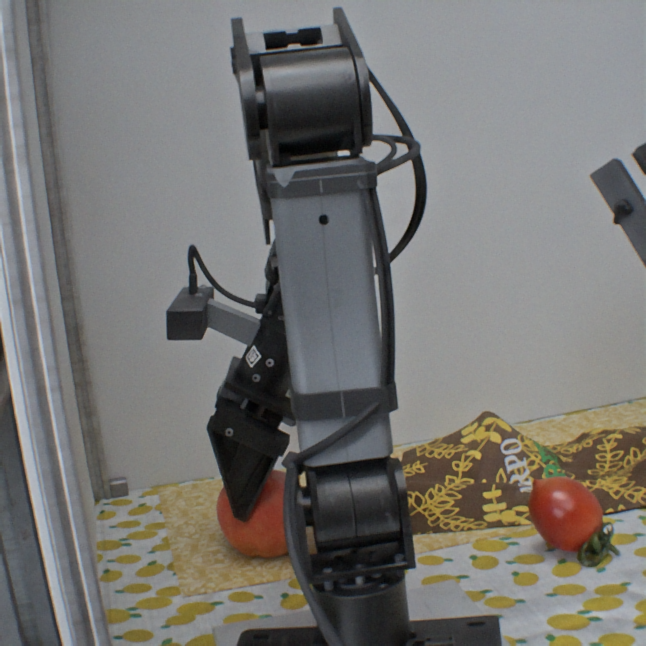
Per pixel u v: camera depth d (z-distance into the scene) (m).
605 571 0.844
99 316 1.147
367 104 0.639
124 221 1.137
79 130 1.111
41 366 0.541
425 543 0.948
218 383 1.188
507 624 0.778
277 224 0.663
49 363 0.537
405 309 1.222
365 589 0.692
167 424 1.182
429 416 1.249
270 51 0.694
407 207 1.204
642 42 1.236
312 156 0.792
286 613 0.842
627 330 1.290
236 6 1.127
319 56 0.645
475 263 1.232
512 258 1.241
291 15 1.141
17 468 1.758
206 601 0.879
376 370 0.687
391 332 0.669
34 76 1.073
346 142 0.655
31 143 0.913
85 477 1.051
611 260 1.270
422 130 1.194
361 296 0.680
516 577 0.858
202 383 1.184
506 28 1.196
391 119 1.184
